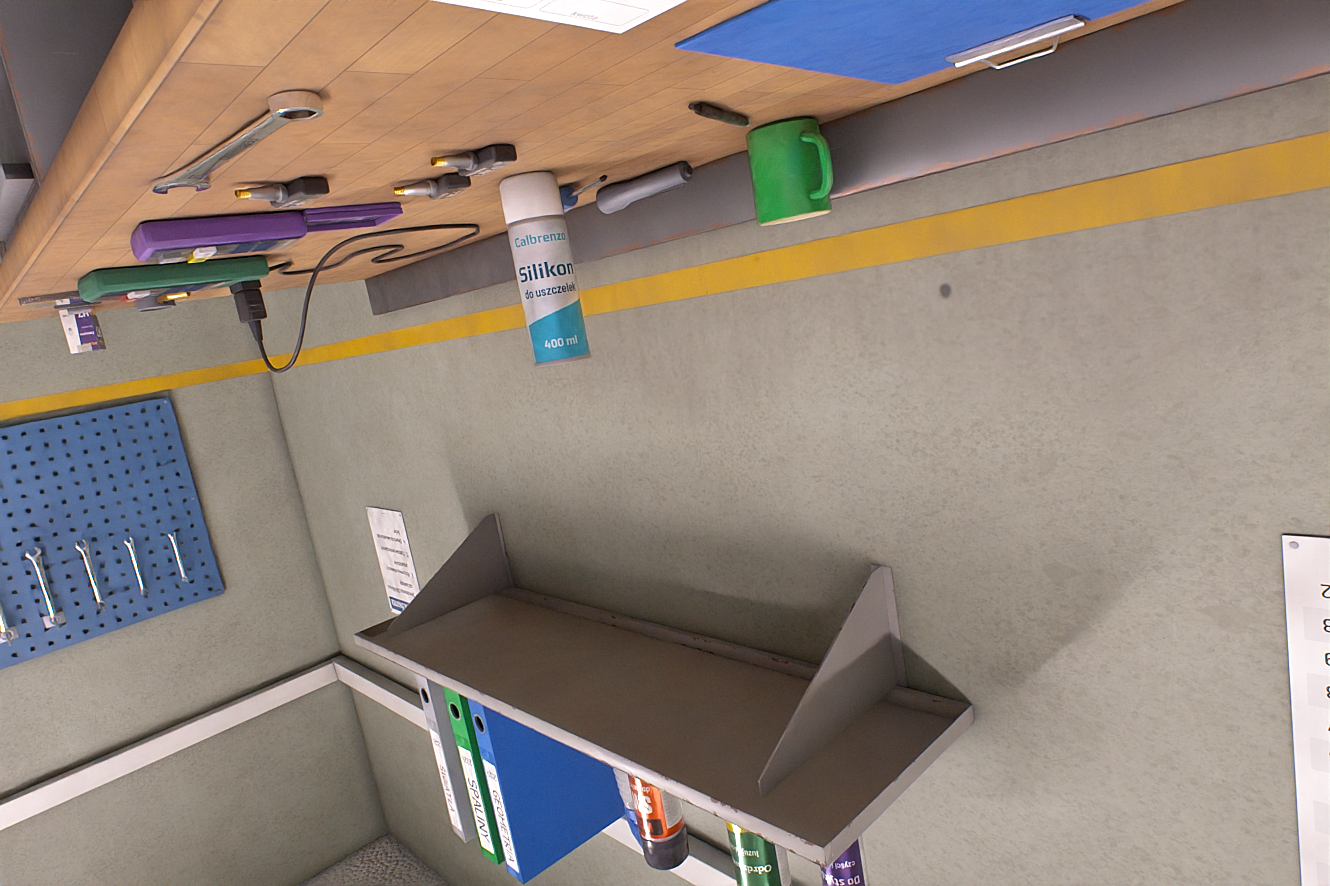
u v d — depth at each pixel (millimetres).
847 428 993
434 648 1487
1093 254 749
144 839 2259
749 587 1185
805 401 1029
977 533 902
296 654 2528
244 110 491
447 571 1602
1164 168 692
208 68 414
